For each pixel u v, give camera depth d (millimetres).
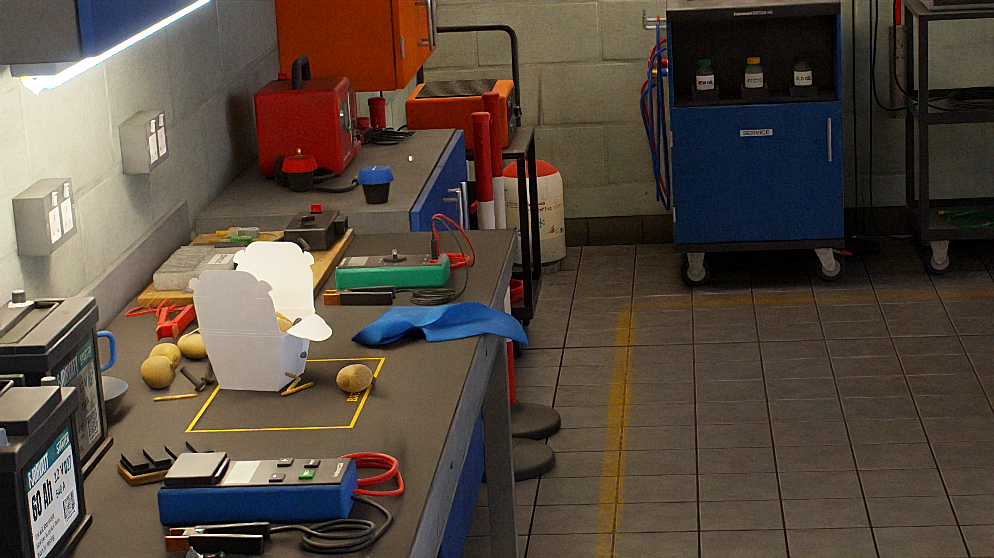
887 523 4830
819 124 6788
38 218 3034
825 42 6879
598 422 5672
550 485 5209
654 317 6673
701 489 5119
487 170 5165
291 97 4411
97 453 2769
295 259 3105
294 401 2979
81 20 2419
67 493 2472
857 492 5038
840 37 6732
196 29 4215
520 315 6236
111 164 3563
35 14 2420
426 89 6302
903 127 7468
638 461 5345
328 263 3708
